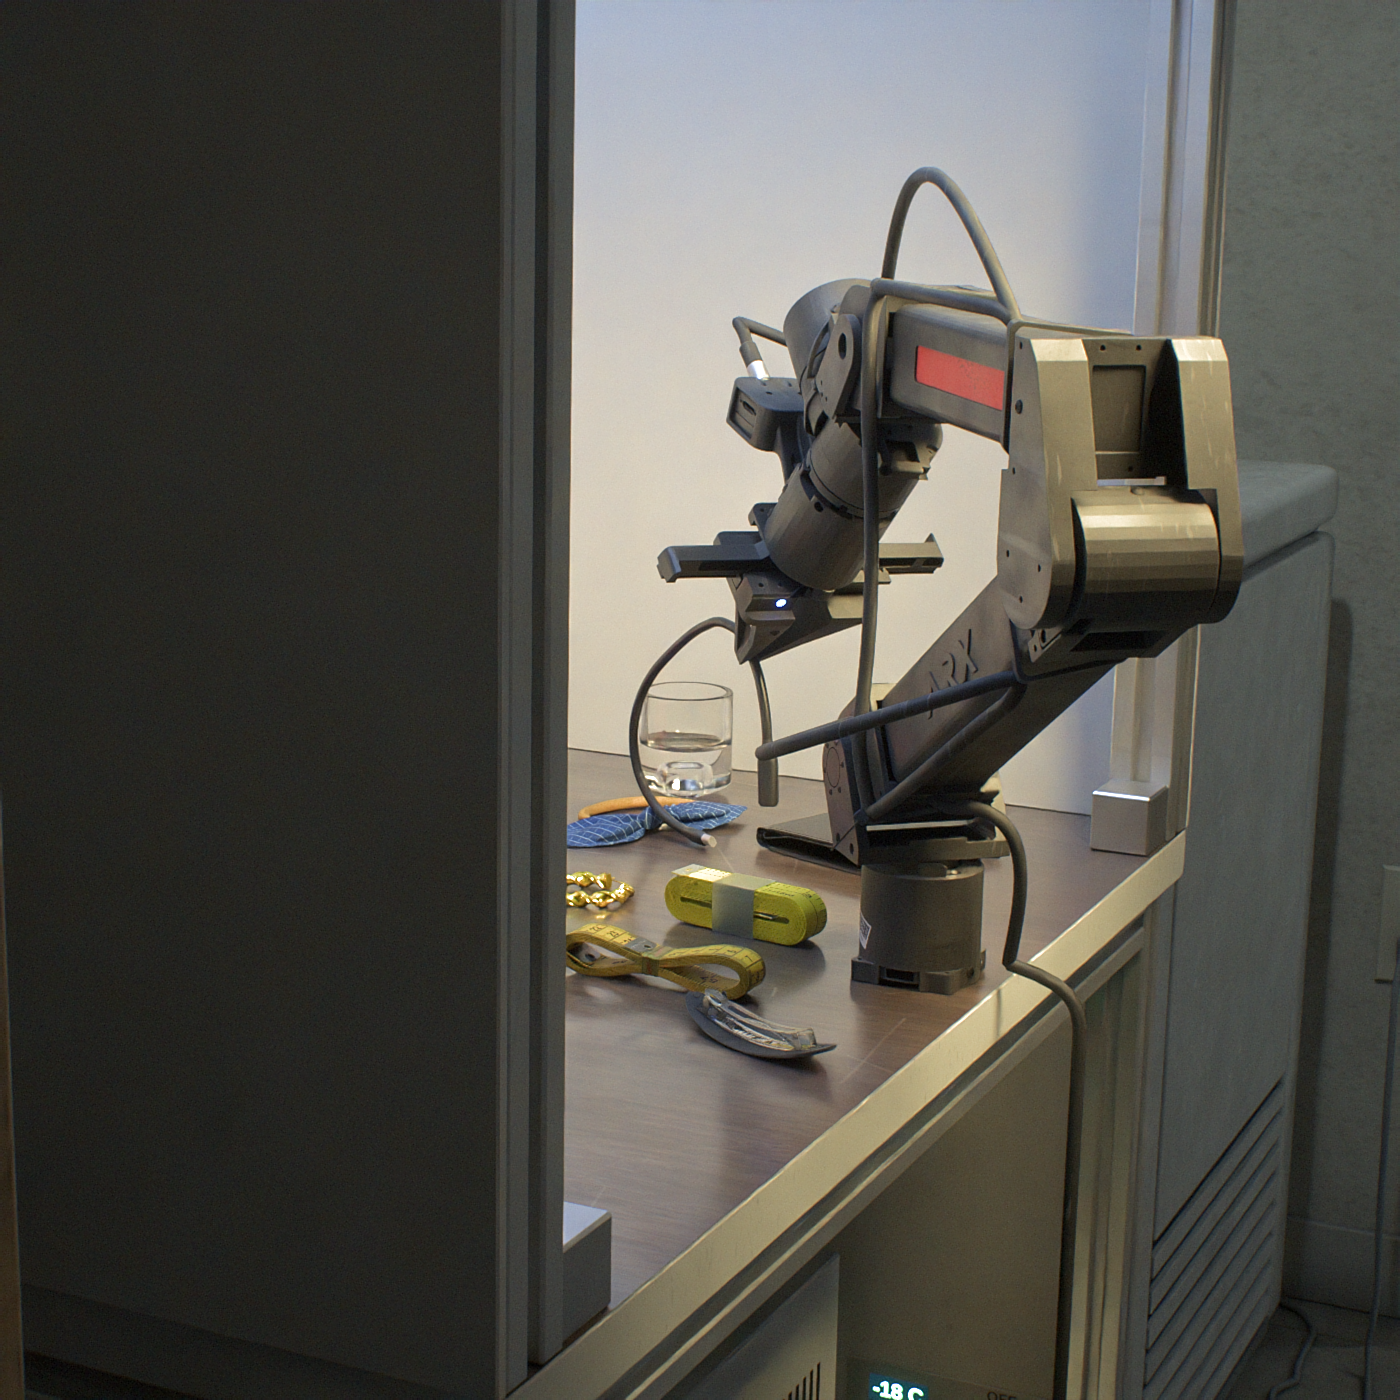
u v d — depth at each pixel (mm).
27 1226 928
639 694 1559
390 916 835
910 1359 2073
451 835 819
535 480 818
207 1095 881
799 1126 1102
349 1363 875
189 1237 896
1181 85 1496
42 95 837
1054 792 1641
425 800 821
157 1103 891
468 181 775
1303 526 2229
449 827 819
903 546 1434
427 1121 843
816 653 1695
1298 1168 2595
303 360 811
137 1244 907
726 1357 1335
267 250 810
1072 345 1046
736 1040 1201
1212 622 1076
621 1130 1094
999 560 1081
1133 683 1564
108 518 855
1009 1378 2037
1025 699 1152
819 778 1710
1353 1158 2568
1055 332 1120
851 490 1329
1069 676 1129
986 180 1589
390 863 831
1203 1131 2133
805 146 1636
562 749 843
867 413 1230
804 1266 1447
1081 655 1090
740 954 1266
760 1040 1200
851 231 1632
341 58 786
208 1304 898
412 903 830
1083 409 1041
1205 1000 2089
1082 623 1062
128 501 851
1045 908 1430
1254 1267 2382
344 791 834
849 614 1416
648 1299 951
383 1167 854
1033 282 1587
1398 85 2367
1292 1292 2609
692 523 1717
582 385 1734
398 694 818
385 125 784
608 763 1748
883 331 1237
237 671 844
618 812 1619
